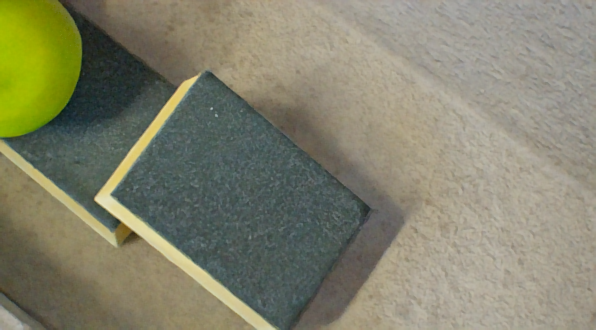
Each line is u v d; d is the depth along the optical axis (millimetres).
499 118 702
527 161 705
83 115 669
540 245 690
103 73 676
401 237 689
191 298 675
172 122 627
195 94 633
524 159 706
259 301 635
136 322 669
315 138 705
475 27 644
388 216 693
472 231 691
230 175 636
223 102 638
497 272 685
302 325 672
